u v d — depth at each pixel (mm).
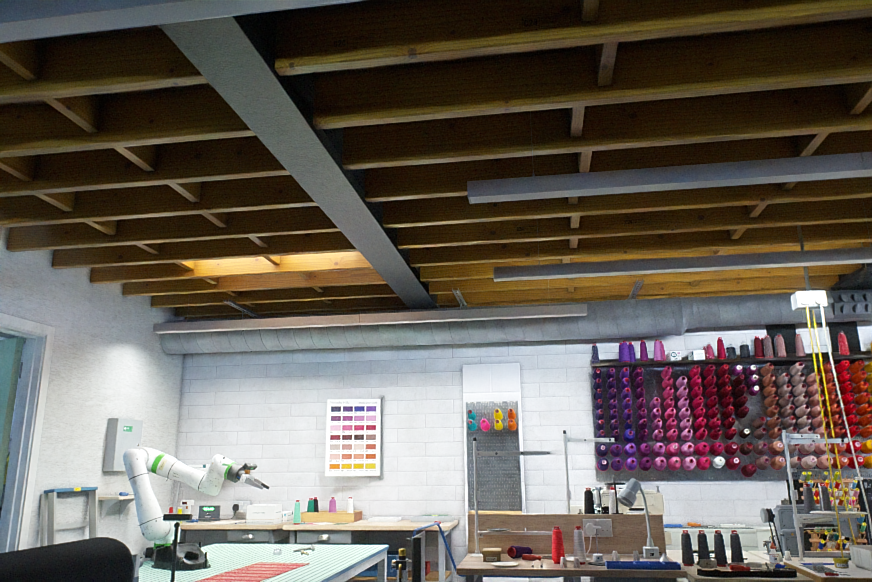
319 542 4818
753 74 2301
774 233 4006
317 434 5494
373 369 5553
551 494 5099
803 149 2899
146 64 2249
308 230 3665
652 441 5058
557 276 3660
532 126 2789
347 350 5627
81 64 2291
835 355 4836
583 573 3029
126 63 2263
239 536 4923
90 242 3859
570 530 3567
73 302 4488
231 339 5410
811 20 1955
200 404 5714
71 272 4483
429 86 2486
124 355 5009
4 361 4196
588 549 3530
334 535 4814
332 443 5348
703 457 4868
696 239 4070
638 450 5039
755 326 5163
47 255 4270
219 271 4518
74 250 4299
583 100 2379
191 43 1966
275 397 5626
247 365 5735
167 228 3802
